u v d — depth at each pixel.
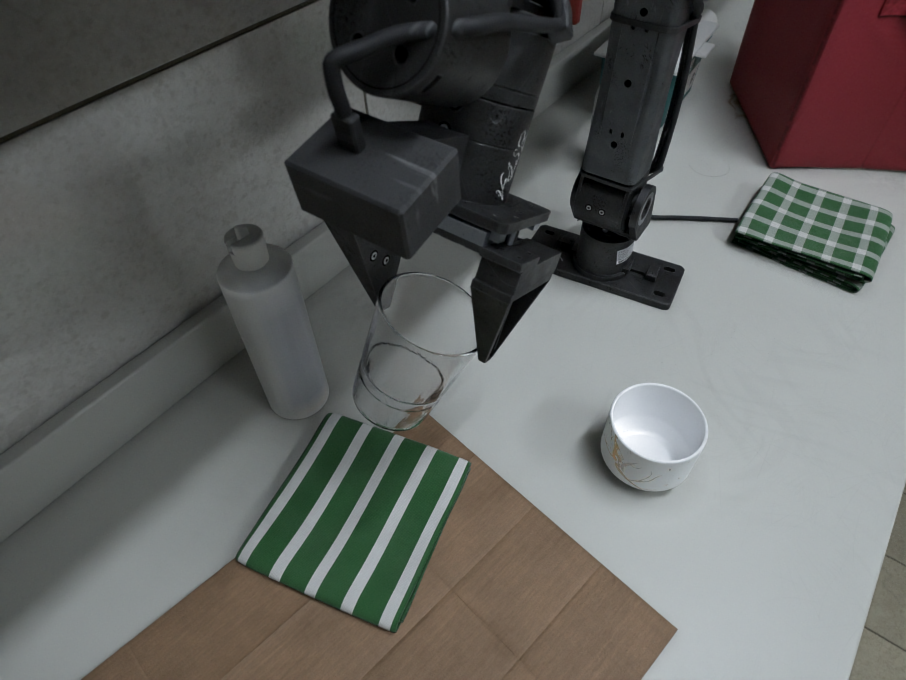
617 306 0.714
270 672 0.460
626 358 0.662
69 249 0.486
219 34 0.508
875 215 0.775
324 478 0.558
